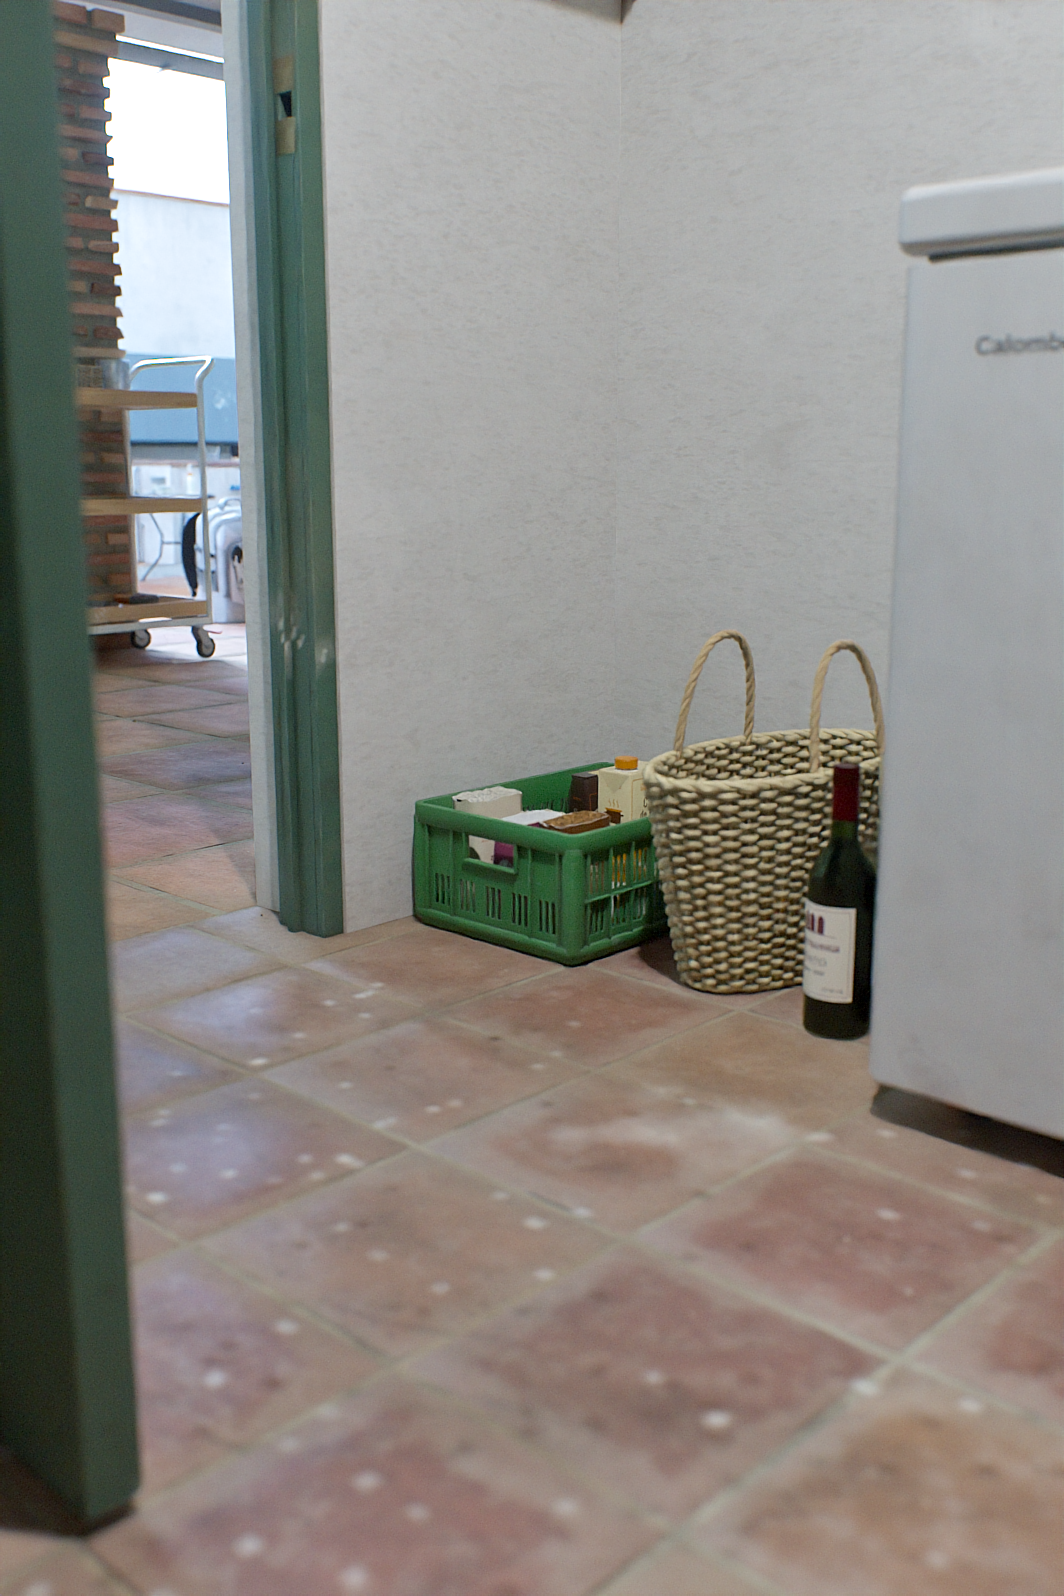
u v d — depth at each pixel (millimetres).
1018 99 1843
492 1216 1308
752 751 2038
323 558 1974
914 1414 1036
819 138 2031
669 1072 1615
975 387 1303
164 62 5696
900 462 1369
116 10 5324
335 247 1913
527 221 2142
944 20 1890
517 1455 993
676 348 2240
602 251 2260
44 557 803
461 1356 1104
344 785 2048
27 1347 935
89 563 5130
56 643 815
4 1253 938
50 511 802
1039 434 1271
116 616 4695
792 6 2029
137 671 4694
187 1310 1163
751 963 1834
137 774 3158
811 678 2168
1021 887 1344
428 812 2081
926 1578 884
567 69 2156
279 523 1977
